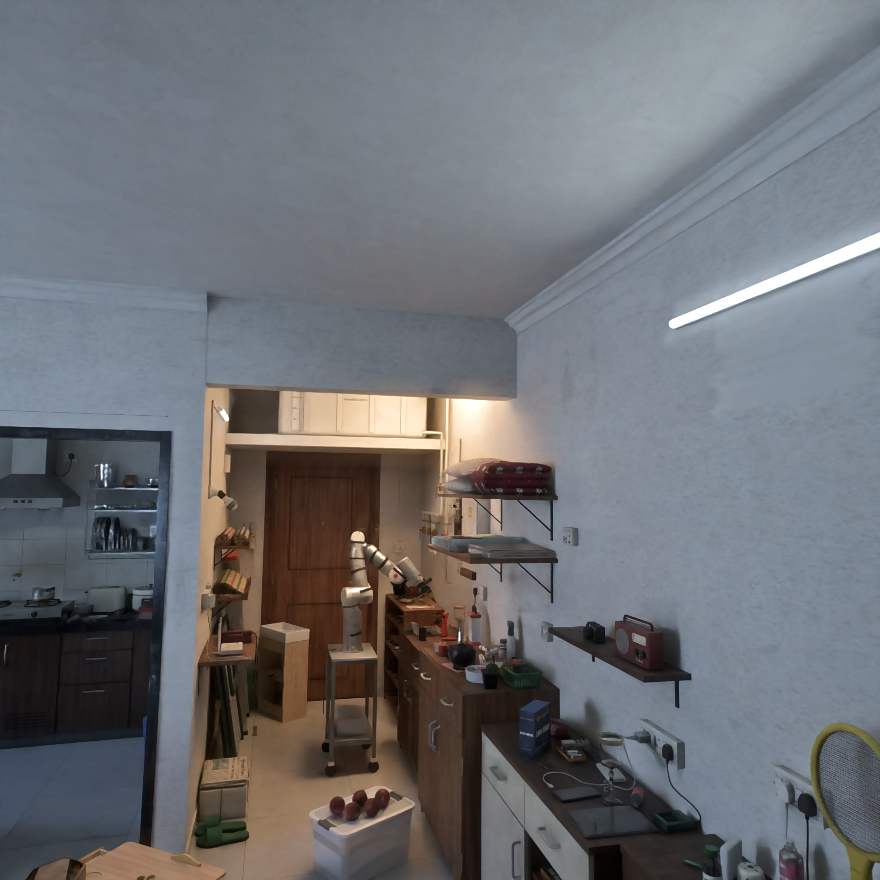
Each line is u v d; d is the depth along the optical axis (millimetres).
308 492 5917
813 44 1495
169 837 3251
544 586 3265
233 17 1422
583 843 2042
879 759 1540
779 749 1827
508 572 3880
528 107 1728
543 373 3459
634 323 2600
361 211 2377
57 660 4851
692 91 1660
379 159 2004
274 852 3432
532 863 2494
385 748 4775
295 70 1592
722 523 2067
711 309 2092
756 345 1946
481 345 3792
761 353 1925
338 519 5965
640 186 2165
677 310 2328
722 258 2106
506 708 3100
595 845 2025
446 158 1993
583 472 2984
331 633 5888
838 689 1647
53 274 3158
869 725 1565
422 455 6179
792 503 1797
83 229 2598
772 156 1874
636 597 2532
